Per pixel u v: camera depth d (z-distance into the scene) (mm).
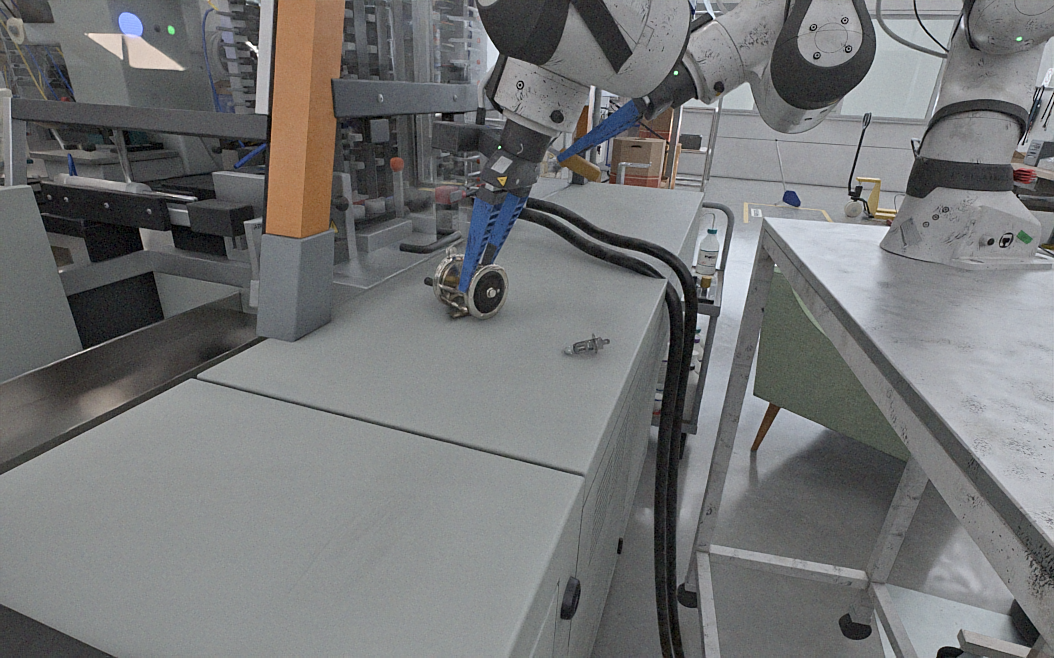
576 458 431
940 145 797
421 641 284
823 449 2267
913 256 838
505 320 679
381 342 607
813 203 7691
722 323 3480
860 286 702
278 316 599
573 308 726
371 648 279
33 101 679
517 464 421
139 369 677
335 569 323
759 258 1088
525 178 592
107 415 567
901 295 676
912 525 1879
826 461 2192
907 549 1776
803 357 1927
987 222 794
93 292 830
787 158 9355
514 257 931
